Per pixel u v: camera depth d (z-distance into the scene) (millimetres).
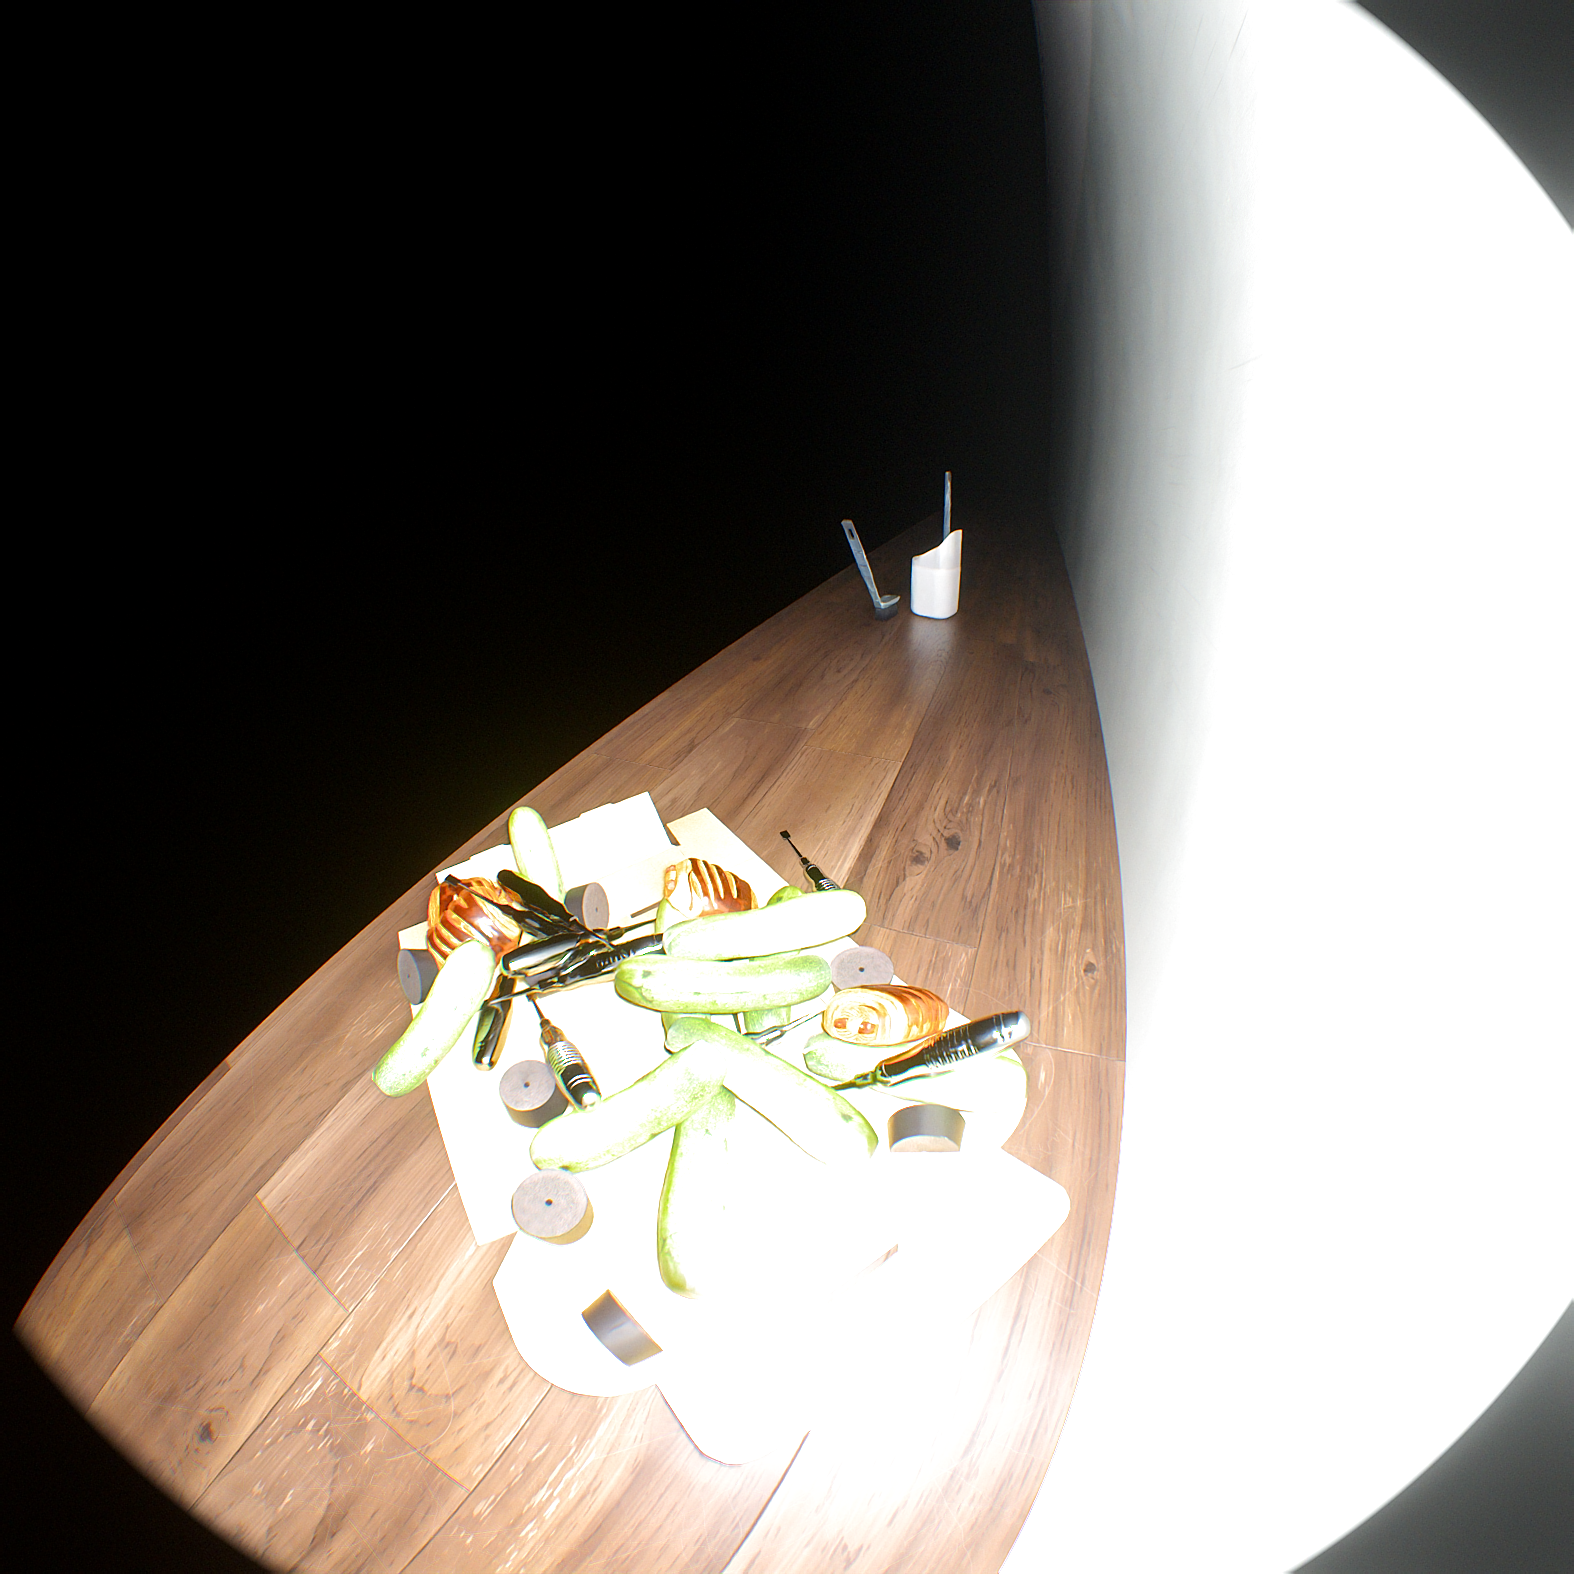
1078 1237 277
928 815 715
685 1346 216
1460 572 94
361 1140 336
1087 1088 380
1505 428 51
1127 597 773
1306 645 224
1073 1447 132
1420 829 118
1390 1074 99
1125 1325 183
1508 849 70
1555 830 50
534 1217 283
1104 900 561
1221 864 312
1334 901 170
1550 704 54
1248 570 307
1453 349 62
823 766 827
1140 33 157
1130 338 672
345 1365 164
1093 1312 225
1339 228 95
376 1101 372
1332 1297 67
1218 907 301
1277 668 261
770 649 1256
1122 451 827
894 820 710
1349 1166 98
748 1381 192
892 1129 341
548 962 442
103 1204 156
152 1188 209
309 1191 281
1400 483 122
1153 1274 191
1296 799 223
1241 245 209
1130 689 700
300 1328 175
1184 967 334
